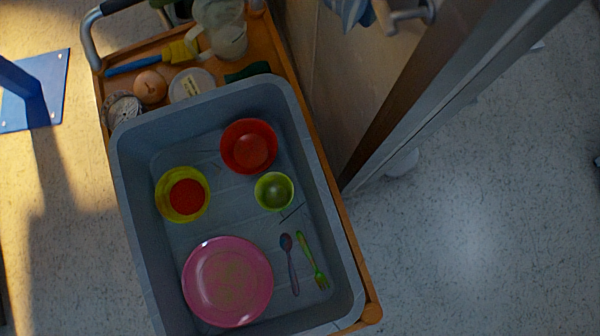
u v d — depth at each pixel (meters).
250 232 0.807
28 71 1.853
